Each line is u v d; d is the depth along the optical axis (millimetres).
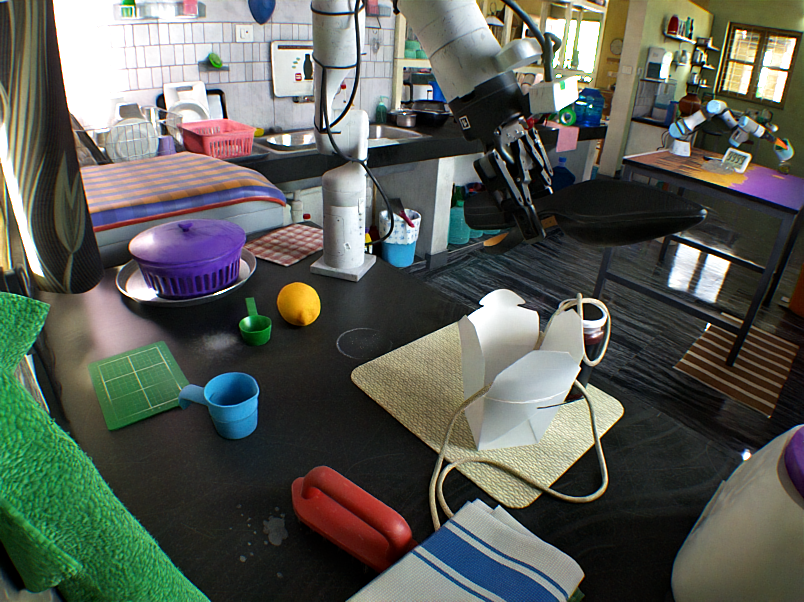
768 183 2211
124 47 1917
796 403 1950
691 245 3176
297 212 2576
